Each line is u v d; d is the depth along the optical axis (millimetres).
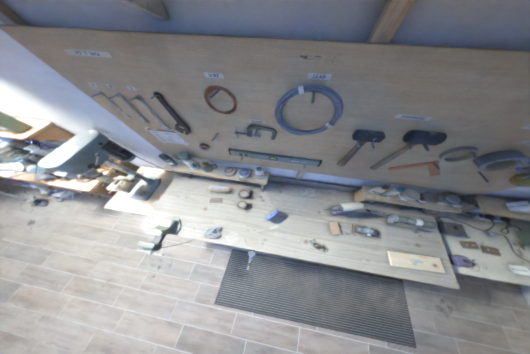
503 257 1020
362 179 926
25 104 829
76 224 1898
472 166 633
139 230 1854
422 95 395
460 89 367
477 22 286
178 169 1096
